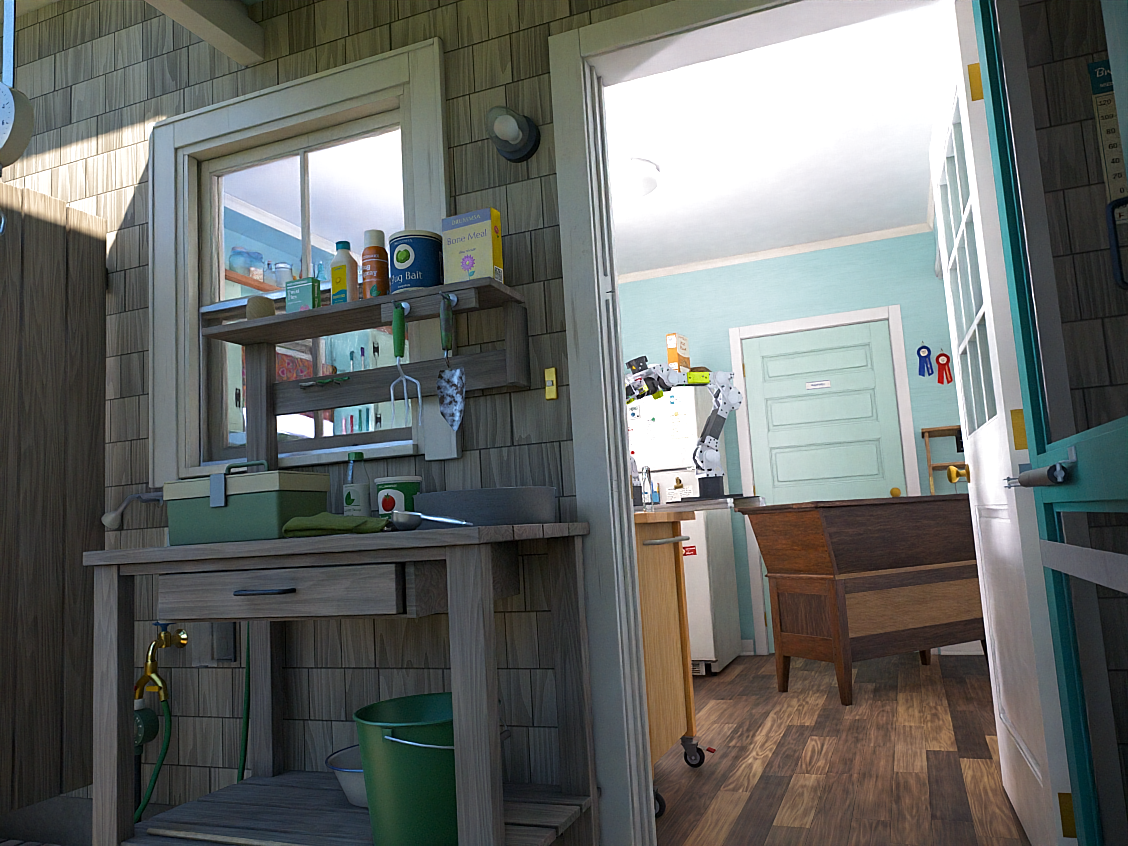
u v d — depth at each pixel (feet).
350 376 7.314
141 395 8.475
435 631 7.026
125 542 8.378
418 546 5.000
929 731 10.794
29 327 7.855
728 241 17.483
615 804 6.288
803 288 17.920
